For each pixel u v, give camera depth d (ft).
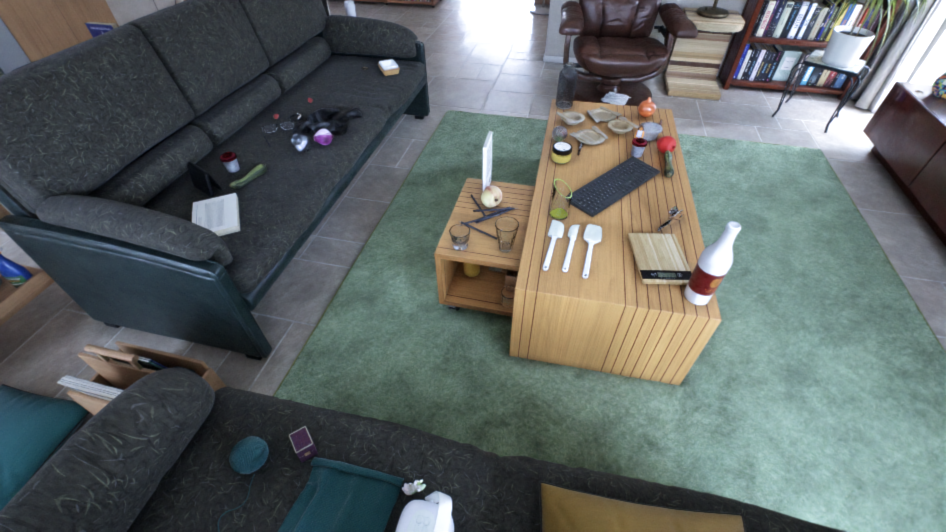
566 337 4.802
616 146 6.370
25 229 4.406
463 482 3.045
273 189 5.575
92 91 4.615
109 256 4.351
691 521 2.619
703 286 4.053
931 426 4.587
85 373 5.187
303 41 7.805
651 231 5.024
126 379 4.494
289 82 7.499
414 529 2.580
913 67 9.074
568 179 5.782
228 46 6.239
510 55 12.359
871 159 8.361
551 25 11.355
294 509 2.926
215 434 3.310
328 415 3.449
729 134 9.080
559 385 4.985
